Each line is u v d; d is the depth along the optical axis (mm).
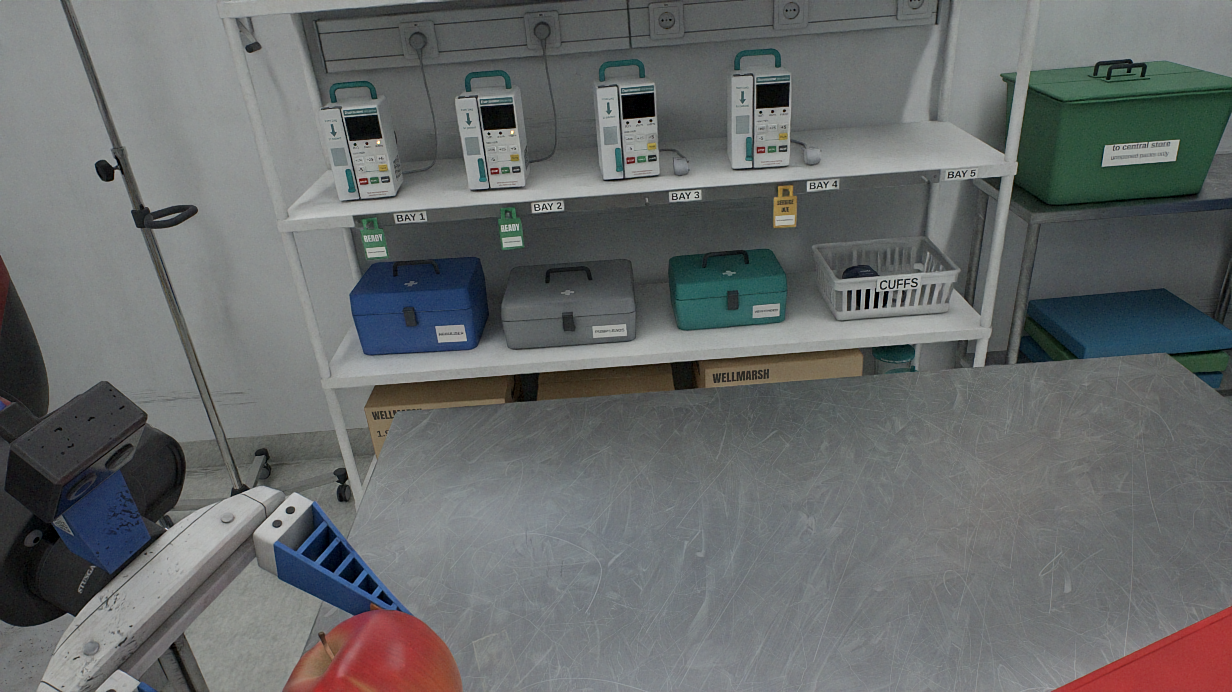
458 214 1806
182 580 370
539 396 2161
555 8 1984
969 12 2064
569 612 689
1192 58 2133
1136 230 2350
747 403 956
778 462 852
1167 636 622
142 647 357
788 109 1815
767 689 608
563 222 2289
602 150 1842
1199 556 694
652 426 928
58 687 329
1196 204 1937
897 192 2277
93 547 351
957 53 2110
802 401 951
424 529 798
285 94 2108
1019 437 860
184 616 371
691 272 2076
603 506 809
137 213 1875
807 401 951
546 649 656
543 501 823
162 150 2164
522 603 702
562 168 2010
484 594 715
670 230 2309
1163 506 752
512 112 1800
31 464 301
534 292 2061
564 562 743
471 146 1834
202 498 2482
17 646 807
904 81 2138
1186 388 918
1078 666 607
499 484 853
